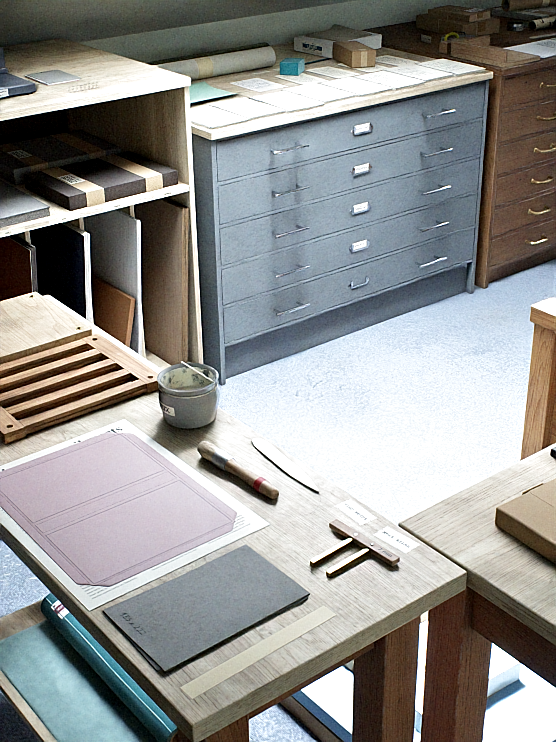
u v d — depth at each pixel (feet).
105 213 11.463
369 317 13.619
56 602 7.750
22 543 4.979
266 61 13.432
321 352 13.078
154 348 12.406
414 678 5.058
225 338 12.157
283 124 11.517
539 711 7.541
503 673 7.667
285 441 11.295
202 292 12.095
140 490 5.343
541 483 5.178
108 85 10.431
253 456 5.613
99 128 12.339
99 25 12.817
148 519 5.129
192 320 11.961
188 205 11.316
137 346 11.579
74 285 11.049
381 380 12.436
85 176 11.020
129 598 4.622
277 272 12.188
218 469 5.509
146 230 11.948
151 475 5.460
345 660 4.791
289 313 12.622
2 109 9.685
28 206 10.403
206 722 4.037
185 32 13.950
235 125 11.211
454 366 12.714
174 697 4.123
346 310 13.320
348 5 15.403
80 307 11.053
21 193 10.746
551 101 14.129
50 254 11.324
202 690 4.150
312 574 4.760
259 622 4.489
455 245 13.989
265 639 4.395
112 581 4.728
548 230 15.079
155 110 11.275
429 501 10.307
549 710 7.548
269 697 4.216
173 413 5.799
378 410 11.835
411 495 10.399
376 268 13.244
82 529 5.066
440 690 5.426
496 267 14.668
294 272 12.242
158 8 12.978
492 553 4.873
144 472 5.485
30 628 7.823
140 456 5.618
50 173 11.118
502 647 5.025
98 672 7.264
